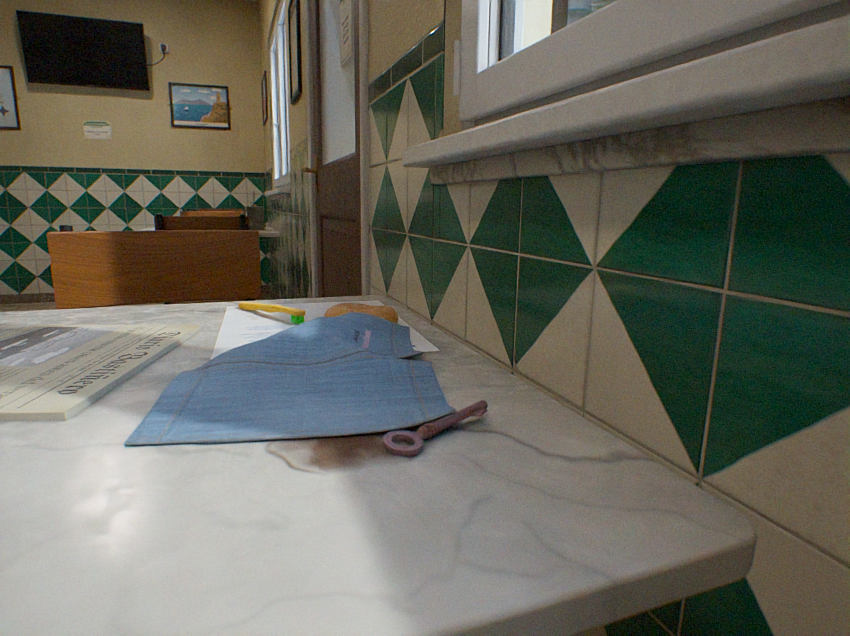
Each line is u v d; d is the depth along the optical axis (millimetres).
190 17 4604
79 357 478
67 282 994
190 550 224
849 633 308
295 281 3080
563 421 369
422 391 417
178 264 1094
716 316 387
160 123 4683
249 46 4816
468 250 794
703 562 228
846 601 309
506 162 627
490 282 729
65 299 996
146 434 330
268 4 3835
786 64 267
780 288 339
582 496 273
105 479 280
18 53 4219
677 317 422
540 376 621
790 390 337
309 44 2080
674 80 335
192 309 733
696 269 402
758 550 364
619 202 477
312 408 375
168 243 1079
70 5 4280
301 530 240
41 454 306
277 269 4318
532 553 227
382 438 338
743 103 306
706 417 402
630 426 481
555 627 203
